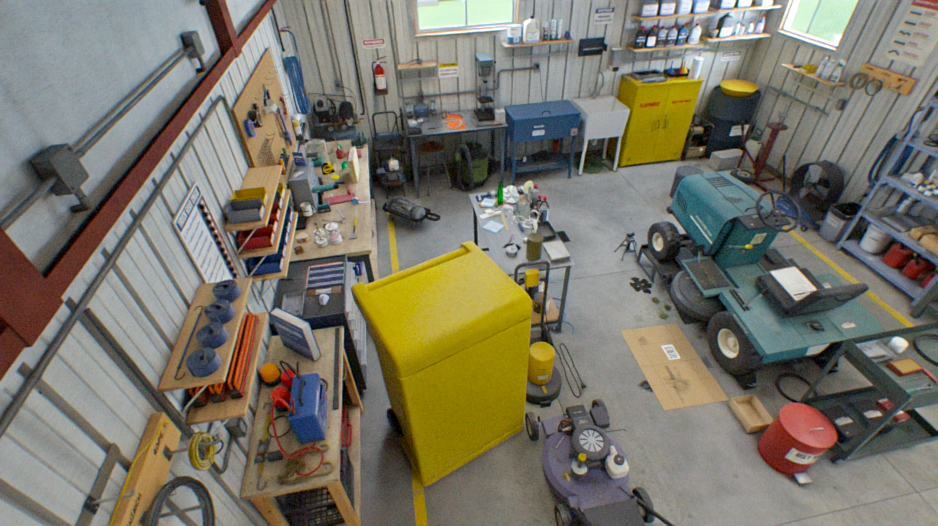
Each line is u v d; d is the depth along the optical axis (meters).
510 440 3.215
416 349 2.212
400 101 5.517
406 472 3.061
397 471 3.068
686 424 3.270
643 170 6.145
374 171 6.038
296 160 3.915
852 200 4.944
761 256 3.848
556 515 2.761
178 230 1.855
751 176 5.652
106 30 1.603
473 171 5.744
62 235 1.268
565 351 3.811
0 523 0.957
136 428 1.438
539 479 2.999
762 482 2.942
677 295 3.927
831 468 2.999
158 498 1.370
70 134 1.346
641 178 5.982
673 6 5.237
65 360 1.194
